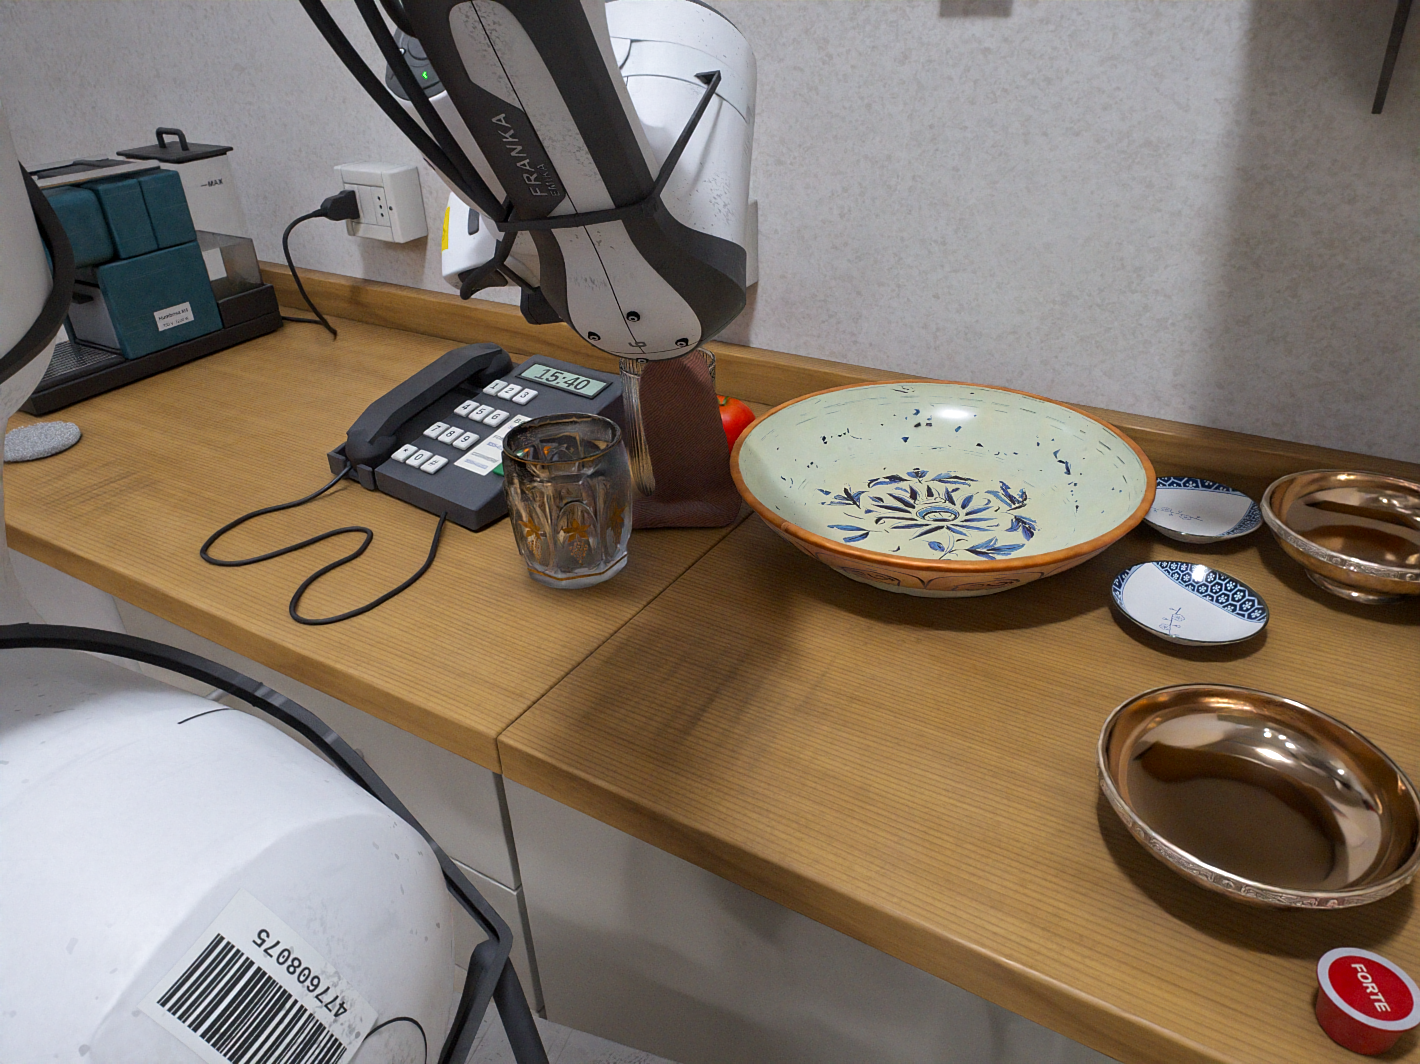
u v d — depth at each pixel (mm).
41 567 981
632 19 487
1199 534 796
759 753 611
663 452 831
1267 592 736
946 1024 557
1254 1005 458
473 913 227
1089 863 531
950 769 593
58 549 866
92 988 152
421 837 210
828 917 537
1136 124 791
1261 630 664
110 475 973
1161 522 814
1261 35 725
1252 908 503
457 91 378
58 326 188
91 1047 148
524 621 738
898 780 587
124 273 1139
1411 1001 429
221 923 162
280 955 165
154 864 165
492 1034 553
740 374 1059
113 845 167
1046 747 606
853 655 690
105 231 1112
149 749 186
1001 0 802
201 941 159
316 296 1370
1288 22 714
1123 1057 469
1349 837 513
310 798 189
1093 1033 472
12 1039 149
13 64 1553
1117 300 857
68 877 162
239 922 163
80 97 1500
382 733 750
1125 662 673
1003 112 838
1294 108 734
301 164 1313
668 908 652
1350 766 534
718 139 484
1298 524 775
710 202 474
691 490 859
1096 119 805
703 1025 694
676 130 473
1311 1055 437
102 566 833
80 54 1454
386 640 724
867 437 918
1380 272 751
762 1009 647
